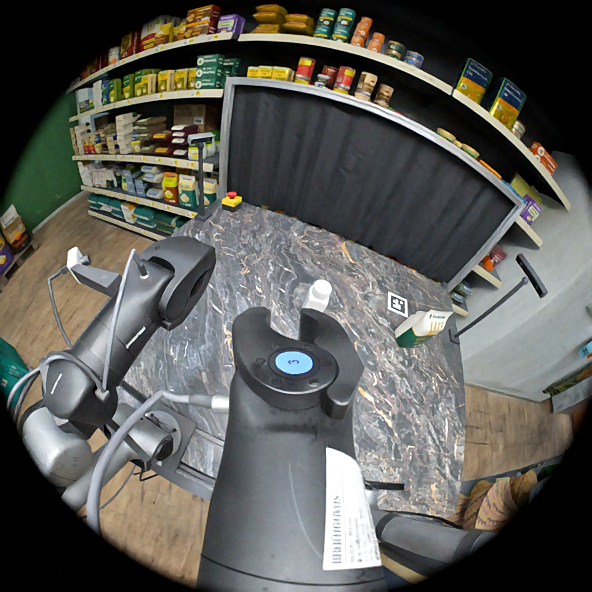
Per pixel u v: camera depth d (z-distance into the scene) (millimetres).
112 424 202
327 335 126
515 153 576
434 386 561
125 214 1440
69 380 98
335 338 123
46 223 1403
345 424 79
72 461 72
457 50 361
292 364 96
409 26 360
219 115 1112
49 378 88
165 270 205
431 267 891
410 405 509
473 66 319
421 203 706
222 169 800
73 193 1710
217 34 401
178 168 1196
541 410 1341
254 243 772
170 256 217
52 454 55
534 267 746
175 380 424
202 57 533
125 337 155
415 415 491
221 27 399
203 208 773
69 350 117
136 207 1394
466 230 681
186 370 446
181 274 206
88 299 1129
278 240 813
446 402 530
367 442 428
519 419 1244
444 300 847
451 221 696
